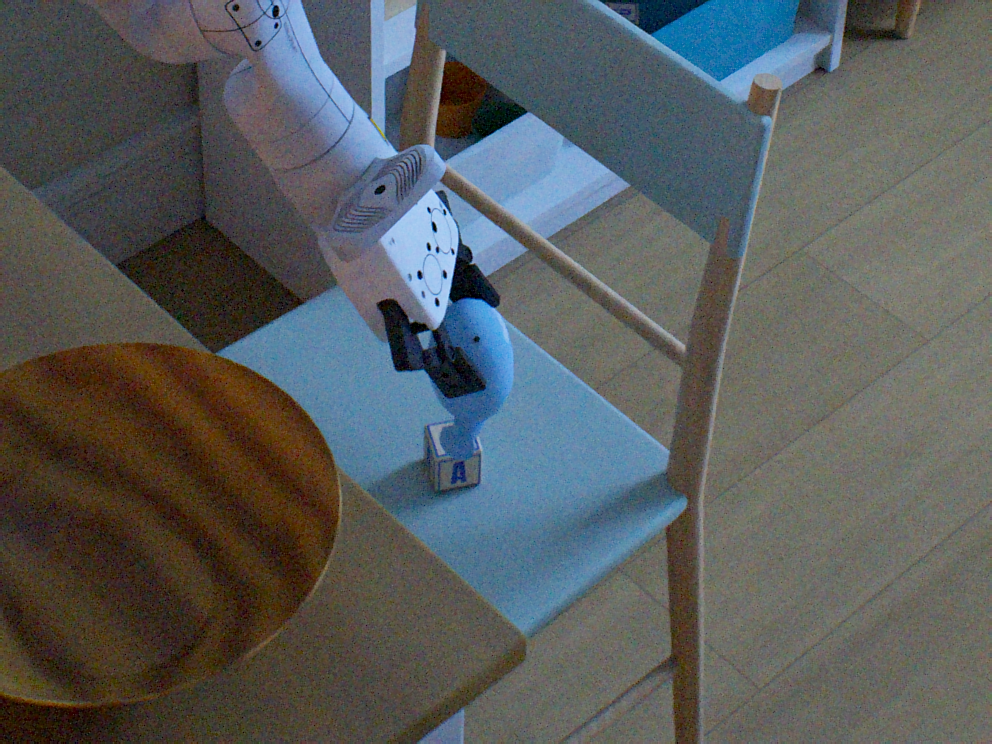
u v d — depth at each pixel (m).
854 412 2.775
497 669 1.607
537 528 2.055
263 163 2.814
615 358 2.826
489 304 1.831
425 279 1.726
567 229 2.983
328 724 1.562
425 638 1.613
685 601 2.179
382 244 1.694
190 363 1.681
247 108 1.642
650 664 2.511
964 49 3.262
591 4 1.986
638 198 3.028
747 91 3.107
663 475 2.101
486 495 2.080
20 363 1.669
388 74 2.591
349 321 2.227
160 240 2.950
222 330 2.842
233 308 2.869
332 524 1.577
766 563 2.611
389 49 2.598
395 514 2.062
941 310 2.899
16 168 2.755
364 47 2.552
